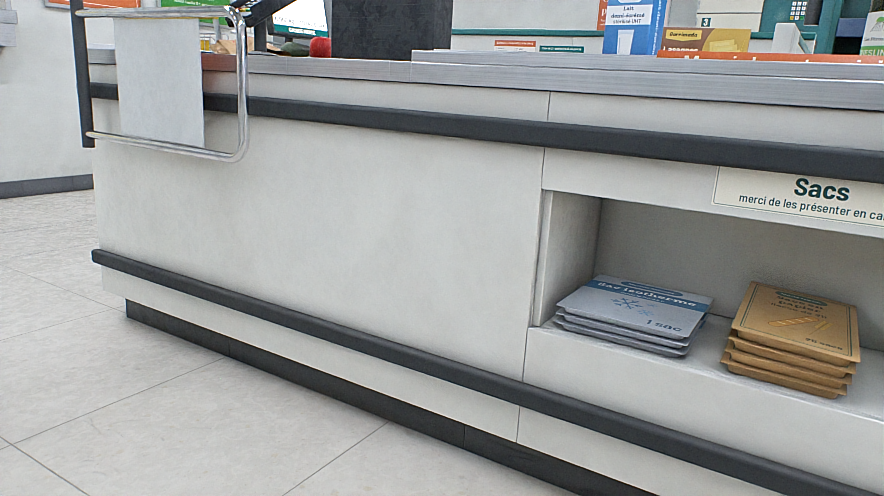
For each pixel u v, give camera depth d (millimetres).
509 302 1262
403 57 1444
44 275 2465
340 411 1594
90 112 1809
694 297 1326
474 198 1260
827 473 1012
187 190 1732
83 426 1463
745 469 1049
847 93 894
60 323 2026
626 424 1147
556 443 1266
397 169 1346
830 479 1004
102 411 1530
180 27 1507
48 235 3027
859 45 1480
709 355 1168
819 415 1002
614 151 1066
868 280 1222
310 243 1523
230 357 1851
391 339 1444
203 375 1739
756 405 1049
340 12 1513
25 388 1616
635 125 1068
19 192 3812
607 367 1177
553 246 1243
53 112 3900
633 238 1449
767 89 945
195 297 1804
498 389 1279
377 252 1418
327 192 1463
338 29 1526
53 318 2062
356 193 1418
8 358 1771
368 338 1446
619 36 1219
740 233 1327
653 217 1416
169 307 1880
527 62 1135
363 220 1422
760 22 4302
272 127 1517
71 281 2416
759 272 1322
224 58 1542
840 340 1057
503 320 1277
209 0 4676
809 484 1001
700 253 1377
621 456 1196
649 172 1070
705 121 1009
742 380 1073
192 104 1534
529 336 1252
